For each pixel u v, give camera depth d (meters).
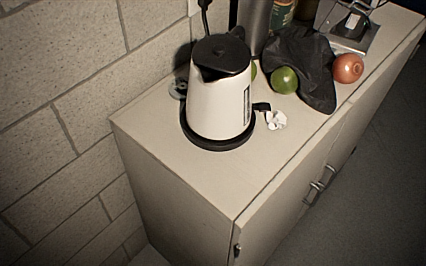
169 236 1.235
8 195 0.804
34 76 0.684
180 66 1.013
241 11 0.927
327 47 1.043
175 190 0.885
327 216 1.682
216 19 1.031
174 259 1.415
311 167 1.019
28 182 0.827
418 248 1.609
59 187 0.917
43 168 0.837
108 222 1.210
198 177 0.805
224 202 0.771
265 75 0.999
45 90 0.720
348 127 1.133
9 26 0.600
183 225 1.029
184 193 0.852
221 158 0.836
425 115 2.049
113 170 1.058
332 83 0.973
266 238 1.127
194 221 0.932
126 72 0.866
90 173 0.982
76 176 0.944
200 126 0.809
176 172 0.811
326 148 1.031
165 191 0.948
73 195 0.980
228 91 0.722
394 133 1.972
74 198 0.991
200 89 0.732
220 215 0.775
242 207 0.765
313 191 1.421
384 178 1.808
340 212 1.695
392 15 1.160
